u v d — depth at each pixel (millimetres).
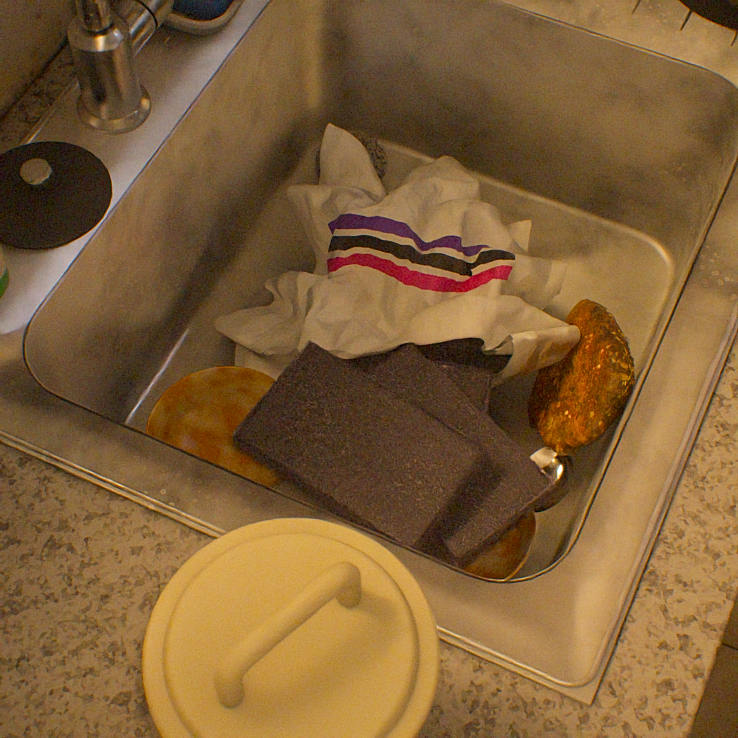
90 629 748
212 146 1016
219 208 1065
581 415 956
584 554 773
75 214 898
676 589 765
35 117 962
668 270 1121
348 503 882
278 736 574
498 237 1037
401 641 599
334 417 914
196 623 602
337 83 1157
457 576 765
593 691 728
